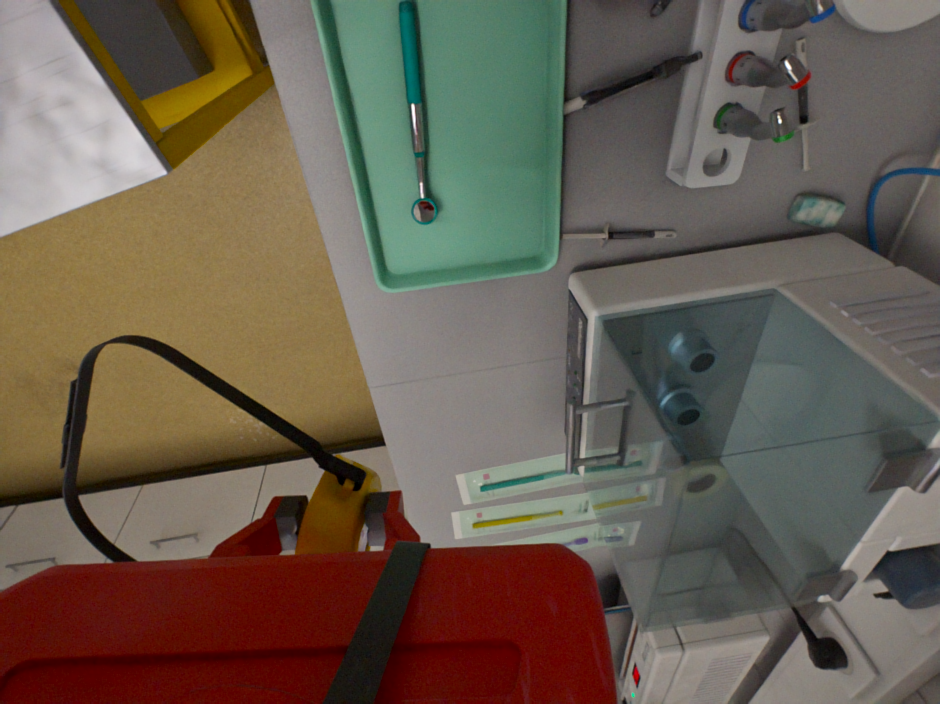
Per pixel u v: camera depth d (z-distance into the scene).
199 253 1.403
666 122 0.431
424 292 0.509
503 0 0.363
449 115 0.407
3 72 0.467
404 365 0.564
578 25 0.379
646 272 0.479
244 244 1.401
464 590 0.154
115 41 0.829
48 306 1.451
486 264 0.493
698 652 0.760
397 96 0.394
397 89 0.391
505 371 0.587
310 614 0.149
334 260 0.476
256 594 0.157
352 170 0.409
